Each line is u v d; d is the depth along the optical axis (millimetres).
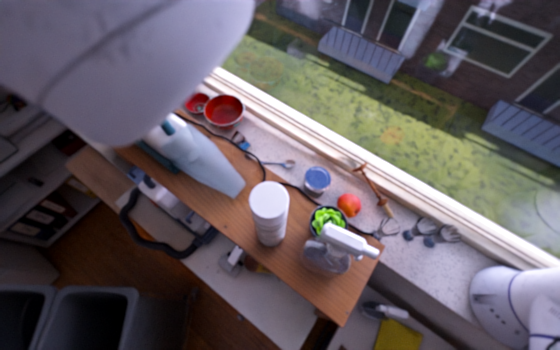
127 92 80
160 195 777
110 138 94
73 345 937
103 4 67
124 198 1066
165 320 1172
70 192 1909
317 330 1590
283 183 673
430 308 897
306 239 613
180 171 691
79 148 1671
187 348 1539
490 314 652
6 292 928
